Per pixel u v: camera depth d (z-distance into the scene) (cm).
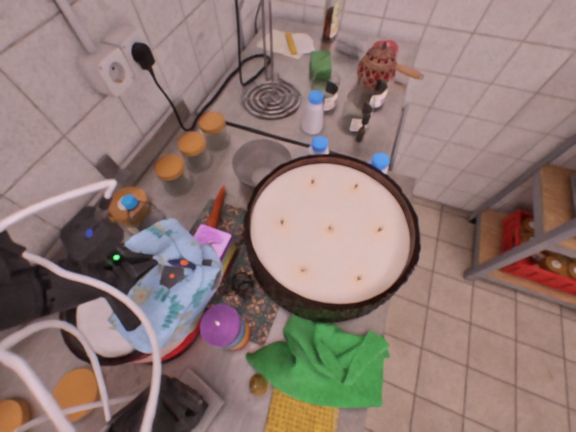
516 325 129.4
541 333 127.4
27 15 41.3
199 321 51.9
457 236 152.0
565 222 99.8
